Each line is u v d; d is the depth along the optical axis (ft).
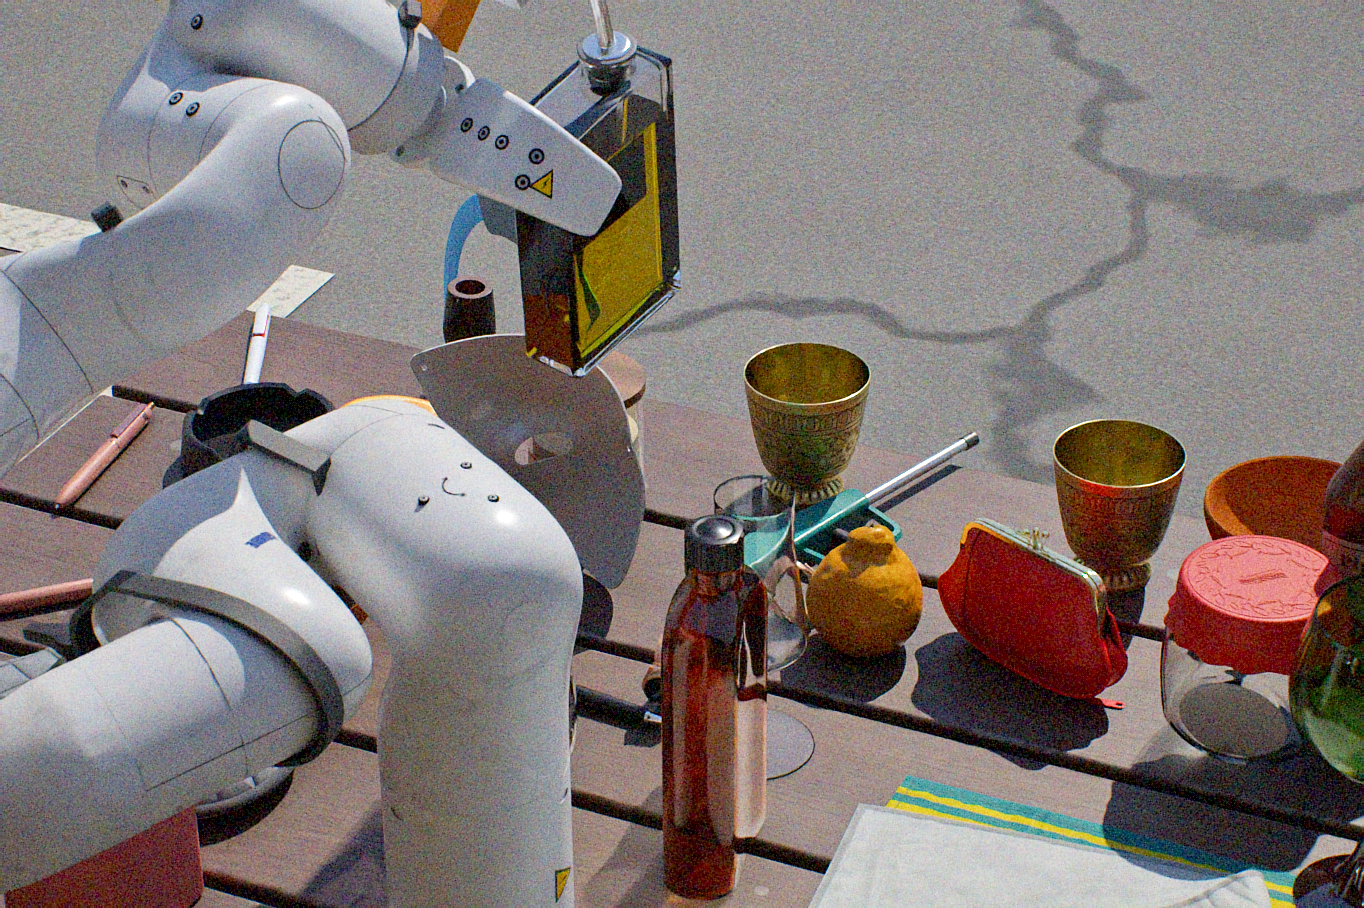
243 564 4.969
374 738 6.243
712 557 5.545
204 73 5.275
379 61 5.394
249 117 5.072
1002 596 6.317
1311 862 5.895
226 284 5.051
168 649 4.847
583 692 6.306
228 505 5.133
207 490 5.152
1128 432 6.698
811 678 6.402
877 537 6.367
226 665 4.842
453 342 6.672
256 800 6.001
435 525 4.999
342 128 5.183
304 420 7.236
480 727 5.102
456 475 5.084
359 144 5.512
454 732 5.105
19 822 4.759
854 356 6.936
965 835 5.958
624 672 6.423
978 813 6.021
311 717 4.914
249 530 5.078
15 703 4.818
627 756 6.183
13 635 6.545
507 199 5.441
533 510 5.051
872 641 6.368
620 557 6.657
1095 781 6.108
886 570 6.361
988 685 6.378
